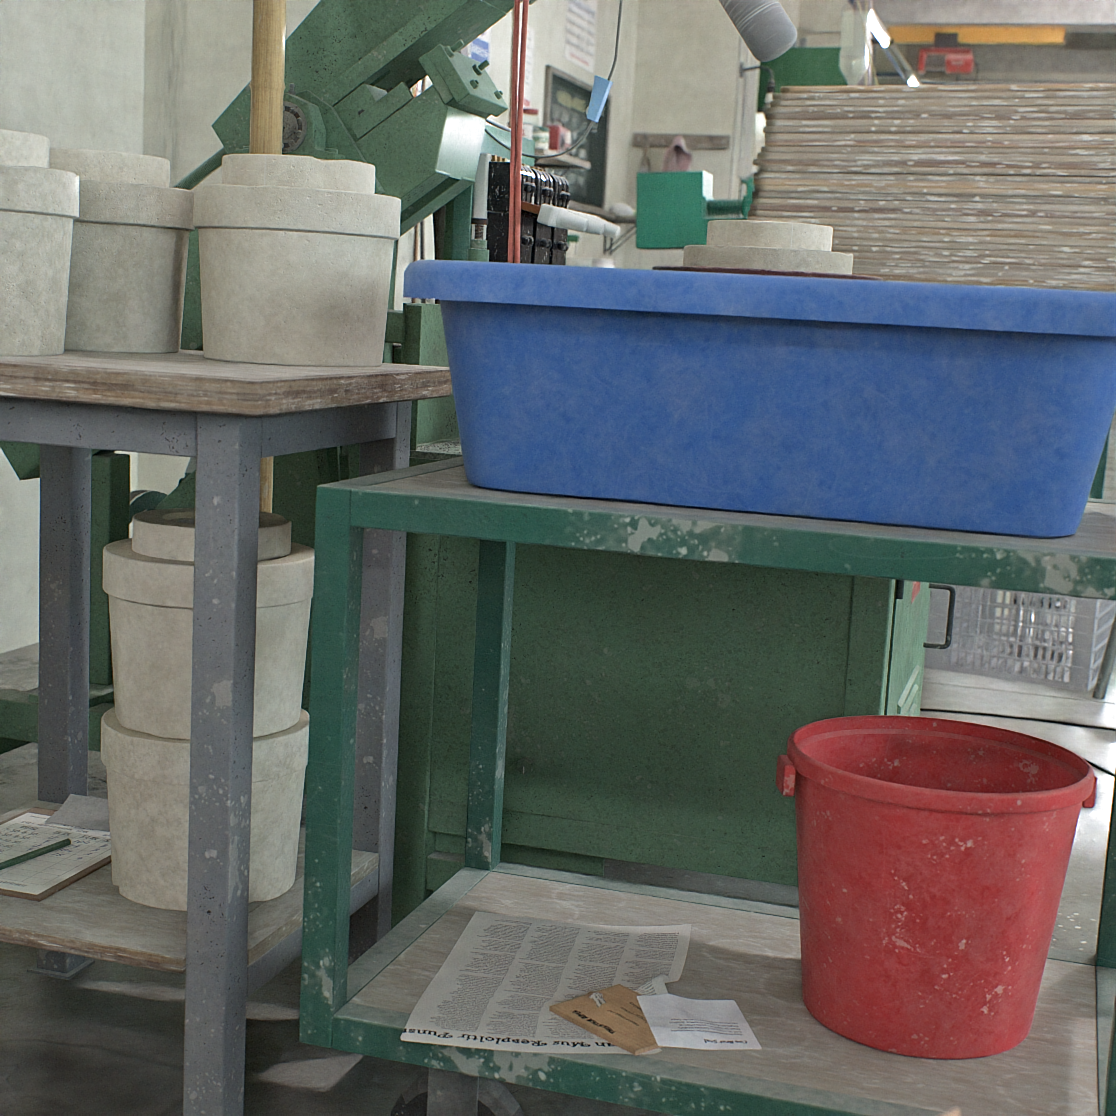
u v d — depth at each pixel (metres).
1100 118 3.322
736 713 1.819
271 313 1.560
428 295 1.298
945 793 1.293
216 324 1.590
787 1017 1.423
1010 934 1.336
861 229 3.568
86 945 1.470
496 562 1.700
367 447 1.688
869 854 1.333
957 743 1.523
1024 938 1.346
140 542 1.537
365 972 1.467
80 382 1.364
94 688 2.228
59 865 1.643
